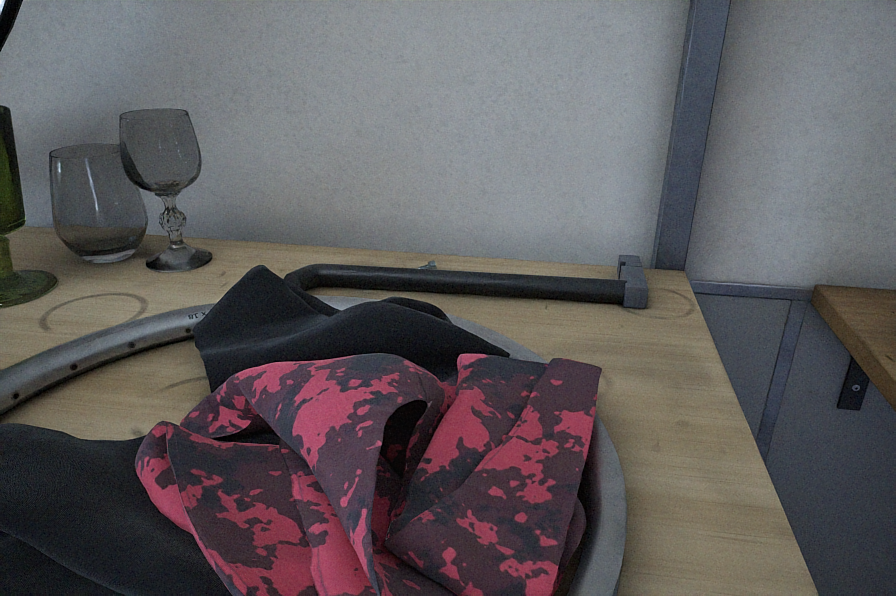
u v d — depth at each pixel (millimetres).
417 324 461
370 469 298
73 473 351
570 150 688
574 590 296
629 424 441
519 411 405
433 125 700
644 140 672
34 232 769
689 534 353
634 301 597
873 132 636
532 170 703
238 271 670
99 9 705
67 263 685
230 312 512
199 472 338
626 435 431
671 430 436
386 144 717
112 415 445
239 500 331
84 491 340
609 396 471
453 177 720
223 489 335
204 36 699
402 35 667
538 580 285
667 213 664
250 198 769
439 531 297
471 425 374
